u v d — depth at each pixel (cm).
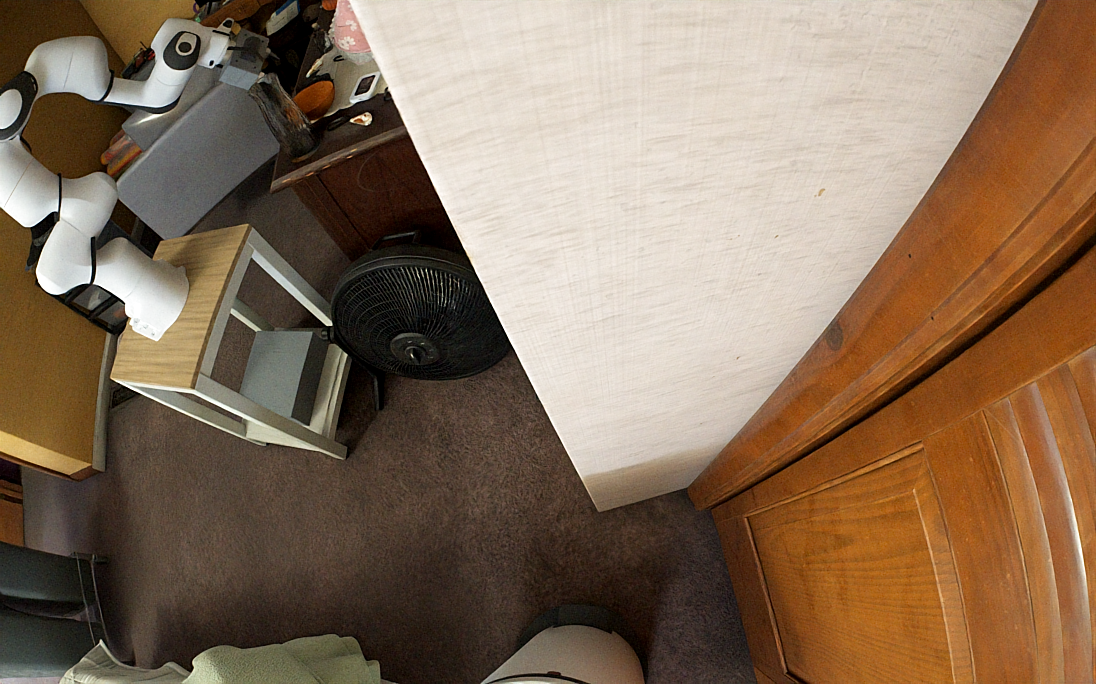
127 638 126.1
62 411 128.5
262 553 136.2
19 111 25.4
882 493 43.3
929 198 21.7
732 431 73.5
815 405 46.7
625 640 121.4
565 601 127.9
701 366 41.2
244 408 94.9
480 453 142.2
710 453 88.0
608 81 13.2
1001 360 23.5
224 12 143.3
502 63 11.7
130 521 142.2
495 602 128.8
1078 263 15.2
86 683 68.1
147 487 146.4
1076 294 15.9
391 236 107.3
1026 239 16.0
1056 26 8.1
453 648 125.2
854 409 40.7
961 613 31.4
